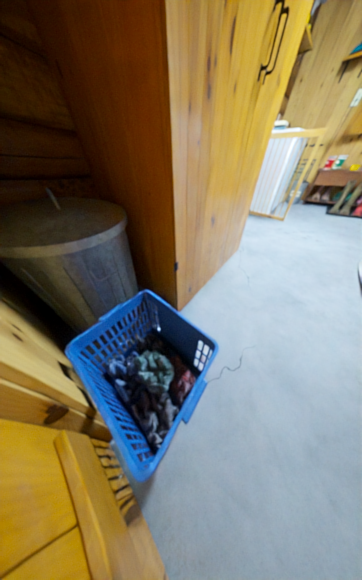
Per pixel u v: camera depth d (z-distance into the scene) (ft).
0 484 0.618
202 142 1.788
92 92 1.809
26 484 0.690
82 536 0.770
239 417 2.032
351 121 7.872
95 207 1.931
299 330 3.023
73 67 1.827
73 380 1.668
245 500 1.610
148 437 1.725
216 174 2.285
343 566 1.477
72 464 0.900
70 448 0.947
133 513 1.354
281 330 3.004
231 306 3.402
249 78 2.073
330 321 3.215
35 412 0.921
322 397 2.252
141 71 1.356
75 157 2.466
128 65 1.408
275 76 2.611
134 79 1.424
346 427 2.053
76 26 1.585
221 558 1.428
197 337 1.880
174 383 2.057
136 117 1.579
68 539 0.718
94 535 0.767
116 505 1.020
